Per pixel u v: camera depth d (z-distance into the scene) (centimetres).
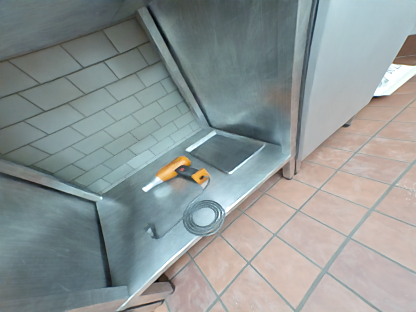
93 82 61.1
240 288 53.0
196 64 59.2
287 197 70.1
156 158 94.9
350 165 71.9
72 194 70.1
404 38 56.3
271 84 44.8
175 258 45.3
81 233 54.0
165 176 66.0
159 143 91.0
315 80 37.6
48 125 60.0
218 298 53.2
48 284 36.1
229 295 52.7
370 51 46.6
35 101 55.5
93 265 47.1
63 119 61.5
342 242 53.3
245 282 53.6
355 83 53.3
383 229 52.8
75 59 56.0
